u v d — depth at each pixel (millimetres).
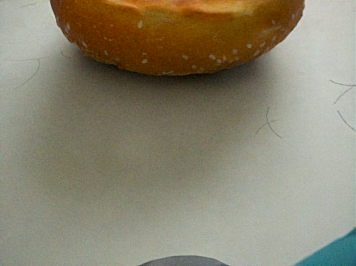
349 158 258
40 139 273
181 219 241
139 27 277
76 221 242
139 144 268
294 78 293
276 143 265
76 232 239
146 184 253
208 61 283
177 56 280
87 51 296
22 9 341
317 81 290
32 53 314
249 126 273
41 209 247
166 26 277
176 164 260
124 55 283
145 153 265
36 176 259
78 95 292
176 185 252
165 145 267
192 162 260
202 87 291
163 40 277
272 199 245
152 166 260
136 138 271
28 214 246
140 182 254
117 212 244
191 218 241
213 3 282
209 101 285
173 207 245
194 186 251
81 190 253
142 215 243
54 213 245
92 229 239
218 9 279
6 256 233
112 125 277
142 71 290
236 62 287
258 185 250
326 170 254
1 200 251
